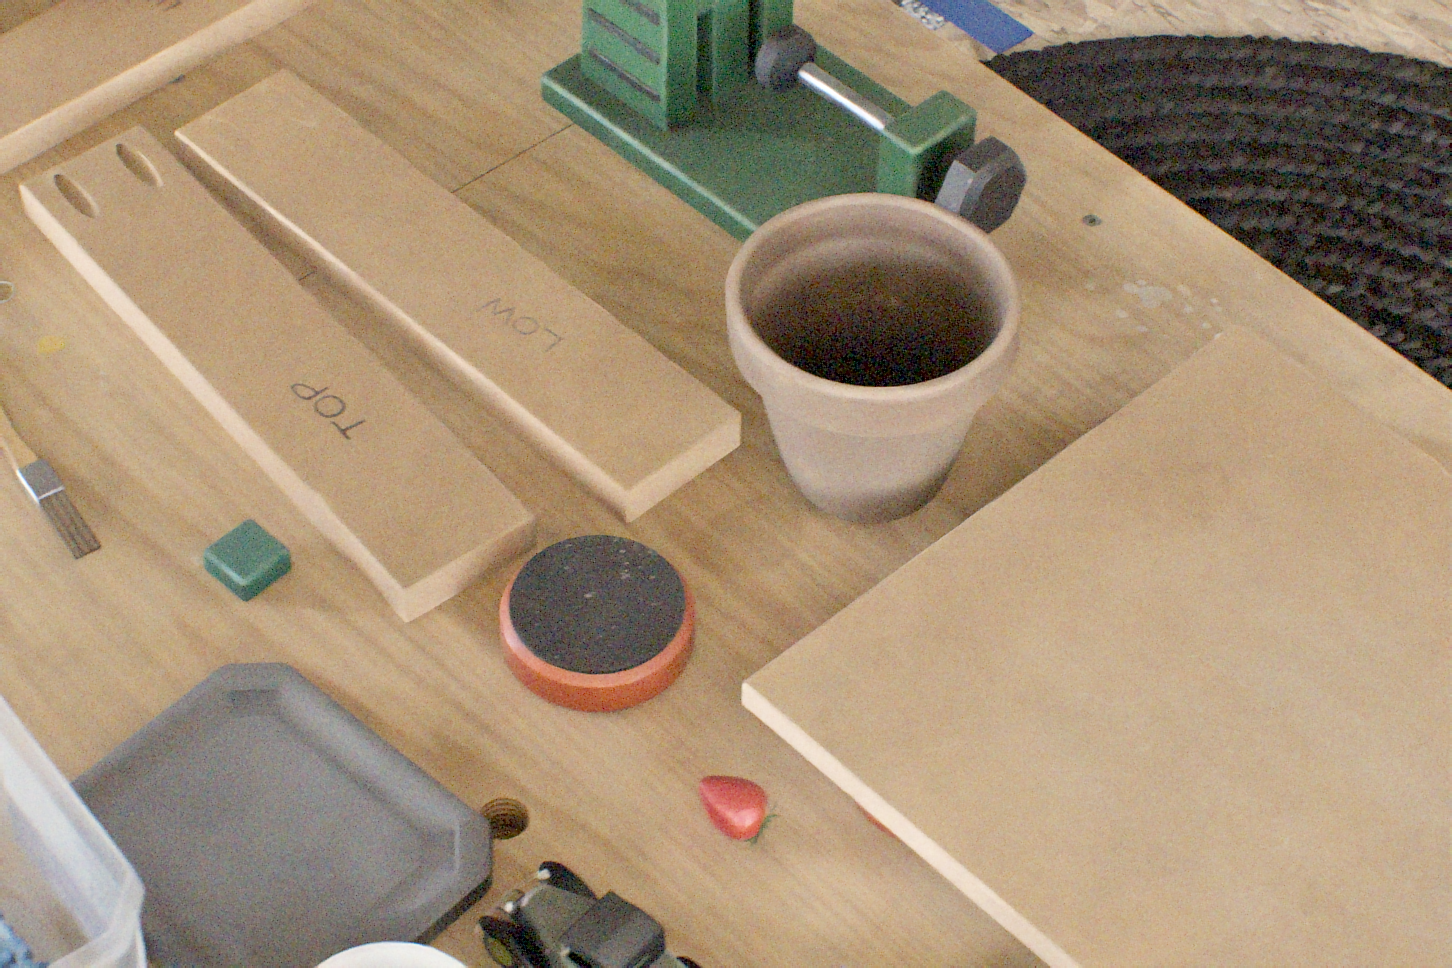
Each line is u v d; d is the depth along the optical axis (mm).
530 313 1278
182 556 1212
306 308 1280
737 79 1377
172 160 1343
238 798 1120
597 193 1357
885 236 1218
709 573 1207
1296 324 1304
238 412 1239
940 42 1429
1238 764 1097
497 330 1271
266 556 1195
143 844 1106
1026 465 1247
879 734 1106
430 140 1381
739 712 1161
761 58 1323
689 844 1119
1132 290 1317
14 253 1330
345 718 1144
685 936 1092
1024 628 1140
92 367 1283
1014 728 1108
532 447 1253
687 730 1155
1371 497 1185
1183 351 1292
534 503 1232
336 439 1229
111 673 1171
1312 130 2684
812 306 1226
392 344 1293
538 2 1448
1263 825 1079
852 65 1417
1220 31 2793
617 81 1369
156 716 1145
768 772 1141
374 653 1179
